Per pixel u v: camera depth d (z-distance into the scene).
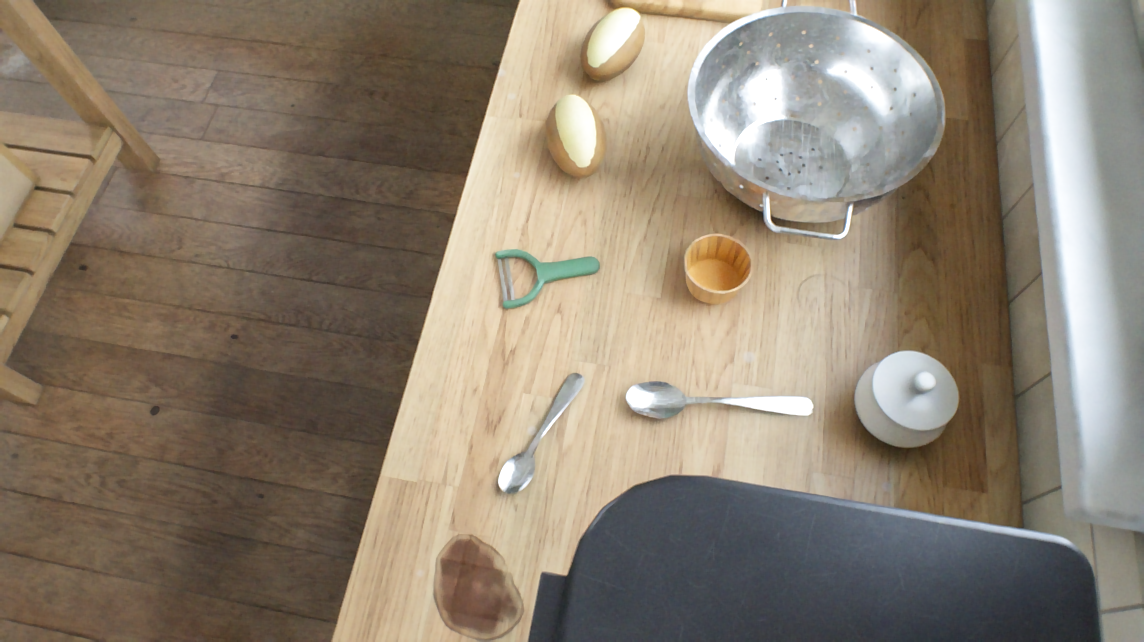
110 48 2.285
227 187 2.045
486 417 0.785
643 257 0.862
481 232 0.883
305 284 1.906
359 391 1.776
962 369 0.791
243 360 1.821
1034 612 0.380
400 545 0.732
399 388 1.777
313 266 1.928
